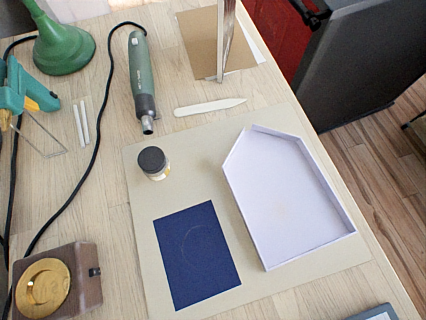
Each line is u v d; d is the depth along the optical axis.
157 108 0.463
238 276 0.341
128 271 0.350
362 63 0.853
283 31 0.785
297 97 0.880
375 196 1.238
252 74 0.488
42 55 0.483
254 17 0.927
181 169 0.409
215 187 0.394
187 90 0.478
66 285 0.288
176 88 0.481
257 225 0.365
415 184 1.256
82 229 0.377
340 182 0.393
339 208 0.361
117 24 0.561
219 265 0.347
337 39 0.670
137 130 0.445
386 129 1.390
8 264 0.366
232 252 0.354
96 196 0.397
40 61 0.491
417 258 1.117
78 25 0.564
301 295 0.331
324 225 0.362
